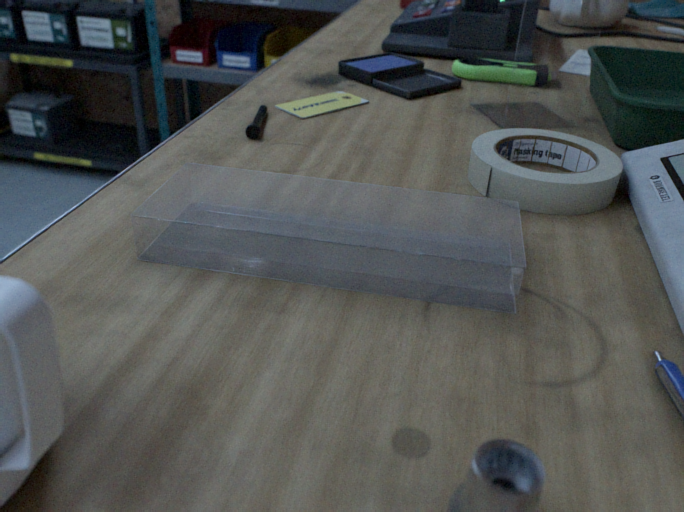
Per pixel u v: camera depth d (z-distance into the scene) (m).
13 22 2.323
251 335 0.304
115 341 0.296
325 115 0.599
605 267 0.374
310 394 0.271
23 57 2.305
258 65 2.224
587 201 0.430
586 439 0.255
